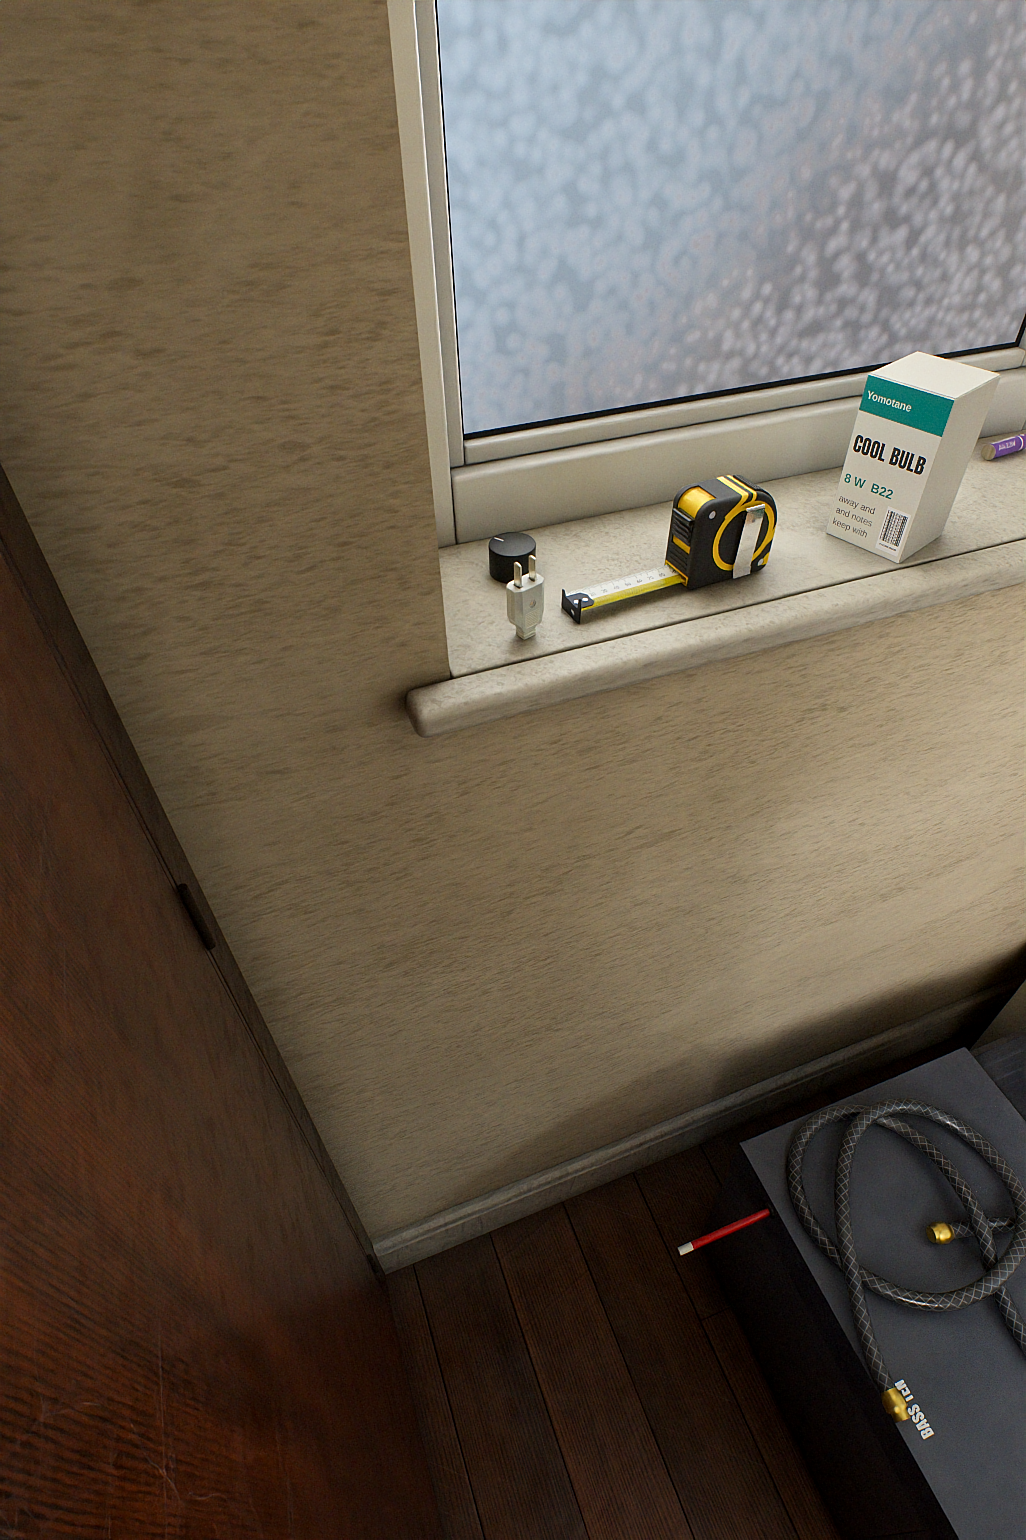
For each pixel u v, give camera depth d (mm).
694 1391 1170
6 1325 180
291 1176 639
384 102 336
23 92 296
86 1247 233
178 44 302
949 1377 852
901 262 676
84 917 314
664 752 686
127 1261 260
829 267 657
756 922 958
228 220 343
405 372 410
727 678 653
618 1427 1142
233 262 354
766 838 839
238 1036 579
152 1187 305
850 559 642
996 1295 889
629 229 584
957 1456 807
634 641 571
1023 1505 779
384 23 319
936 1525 799
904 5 549
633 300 619
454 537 665
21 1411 176
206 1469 276
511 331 602
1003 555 643
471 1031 887
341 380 402
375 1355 855
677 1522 1070
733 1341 1212
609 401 666
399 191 358
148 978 382
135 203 329
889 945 1158
